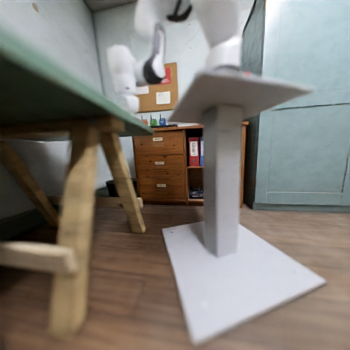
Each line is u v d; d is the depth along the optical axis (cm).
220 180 42.6
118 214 91.3
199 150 108.5
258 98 35.6
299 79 72.7
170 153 97.5
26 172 61.7
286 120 77.3
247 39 92.7
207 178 48.5
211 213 48.1
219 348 25.8
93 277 42.4
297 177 81.9
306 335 27.3
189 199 104.2
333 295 34.8
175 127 91.5
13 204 68.5
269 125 78.7
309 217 78.5
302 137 77.5
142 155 101.5
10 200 67.5
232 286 37.2
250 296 34.4
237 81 27.3
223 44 36.4
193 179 136.4
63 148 95.5
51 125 39.8
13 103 27.4
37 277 43.0
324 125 74.6
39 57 18.1
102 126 37.0
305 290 35.5
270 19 69.6
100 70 135.4
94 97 27.9
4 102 26.8
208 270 42.7
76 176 33.1
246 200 102.4
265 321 29.8
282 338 26.9
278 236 60.9
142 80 51.3
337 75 69.7
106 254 52.6
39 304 34.8
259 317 30.5
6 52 14.9
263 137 80.4
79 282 30.2
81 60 113.0
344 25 65.7
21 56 16.2
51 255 27.2
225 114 39.4
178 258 48.2
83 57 115.1
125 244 58.5
